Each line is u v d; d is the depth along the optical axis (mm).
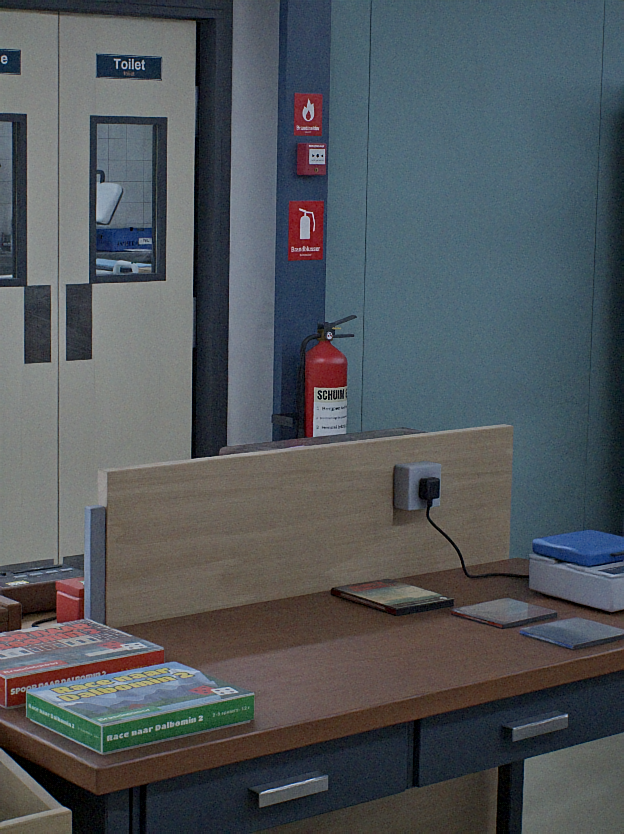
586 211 7581
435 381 7172
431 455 3683
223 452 3730
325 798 2834
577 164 7515
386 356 6999
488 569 3746
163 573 3310
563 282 7548
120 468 3243
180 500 3314
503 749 3068
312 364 6388
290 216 6426
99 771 2531
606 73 7555
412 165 6963
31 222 6039
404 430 3993
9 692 2768
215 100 6354
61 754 2598
